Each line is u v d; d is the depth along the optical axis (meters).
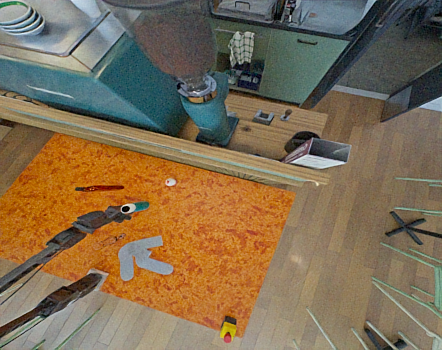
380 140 1.724
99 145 0.911
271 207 0.804
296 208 1.548
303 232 1.490
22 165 1.712
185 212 0.805
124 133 0.553
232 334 0.626
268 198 0.816
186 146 0.537
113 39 0.335
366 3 1.028
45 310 0.523
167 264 0.741
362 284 1.371
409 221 1.500
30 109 0.586
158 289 0.717
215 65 1.497
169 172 0.862
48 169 0.877
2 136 1.796
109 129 0.558
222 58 1.542
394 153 1.682
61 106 0.625
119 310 1.349
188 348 1.274
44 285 1.408
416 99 1.435
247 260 0.742
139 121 0.549
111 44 0.331
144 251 0.752
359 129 1.762
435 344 0.917
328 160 0.404
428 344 1.257
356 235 1.475
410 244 1.448
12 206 0.826
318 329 1.293
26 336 1.312
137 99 0.424
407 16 2.209
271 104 0.815
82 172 0.870
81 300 1.373
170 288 0.717
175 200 0.821
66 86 0.387
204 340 1.286
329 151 0.478
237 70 1.736
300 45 1.099
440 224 1.489
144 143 0.768
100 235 0.782
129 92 0.393
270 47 1.171
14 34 0.323
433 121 1.774
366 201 1.555
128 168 0.872
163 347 1.278
